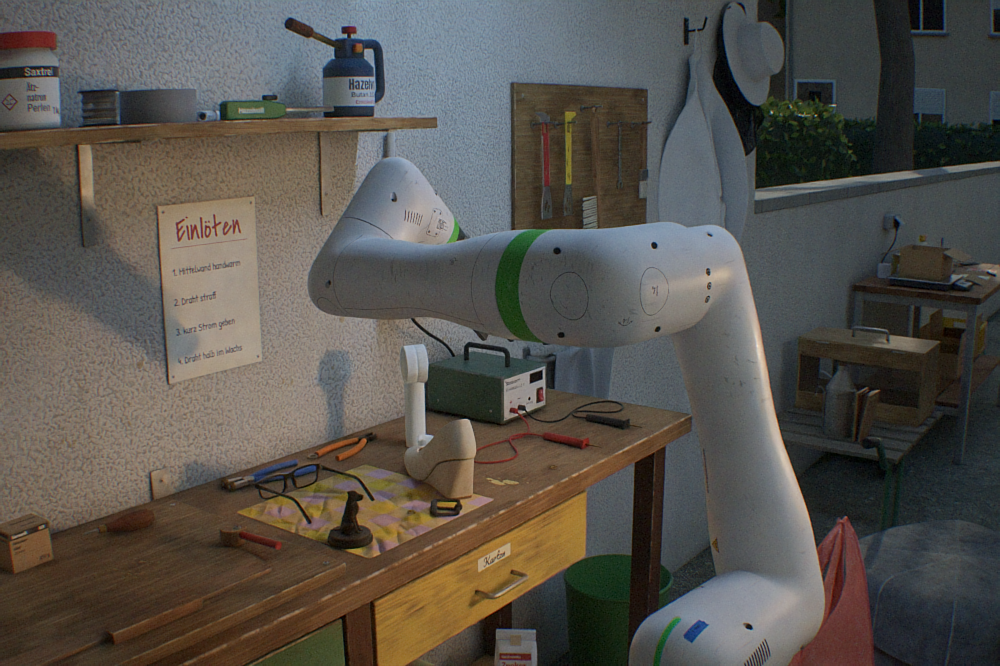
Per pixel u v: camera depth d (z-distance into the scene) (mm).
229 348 1818
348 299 1319
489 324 1151
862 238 4698
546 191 2459
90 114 1398
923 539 2839
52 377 1539
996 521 3759
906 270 4506
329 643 1433
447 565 1634
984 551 2725
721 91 3200
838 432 3572
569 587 2635
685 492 3431
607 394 2758
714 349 1171
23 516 1419
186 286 1725
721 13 3235
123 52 1563
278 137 1851
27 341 1496
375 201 1374
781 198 3788
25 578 1354
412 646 1586
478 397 2160
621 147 2719
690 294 1098
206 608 1292
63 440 1567
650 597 2244
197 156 1712
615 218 2813
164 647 1196
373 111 1827
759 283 3725
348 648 1468
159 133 1416
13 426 1491
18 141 1239
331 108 1703
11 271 1459
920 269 4465
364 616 1487
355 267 1299
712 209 3053
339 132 1972
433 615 1620
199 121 1591
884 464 3311
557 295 1057
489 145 2352
